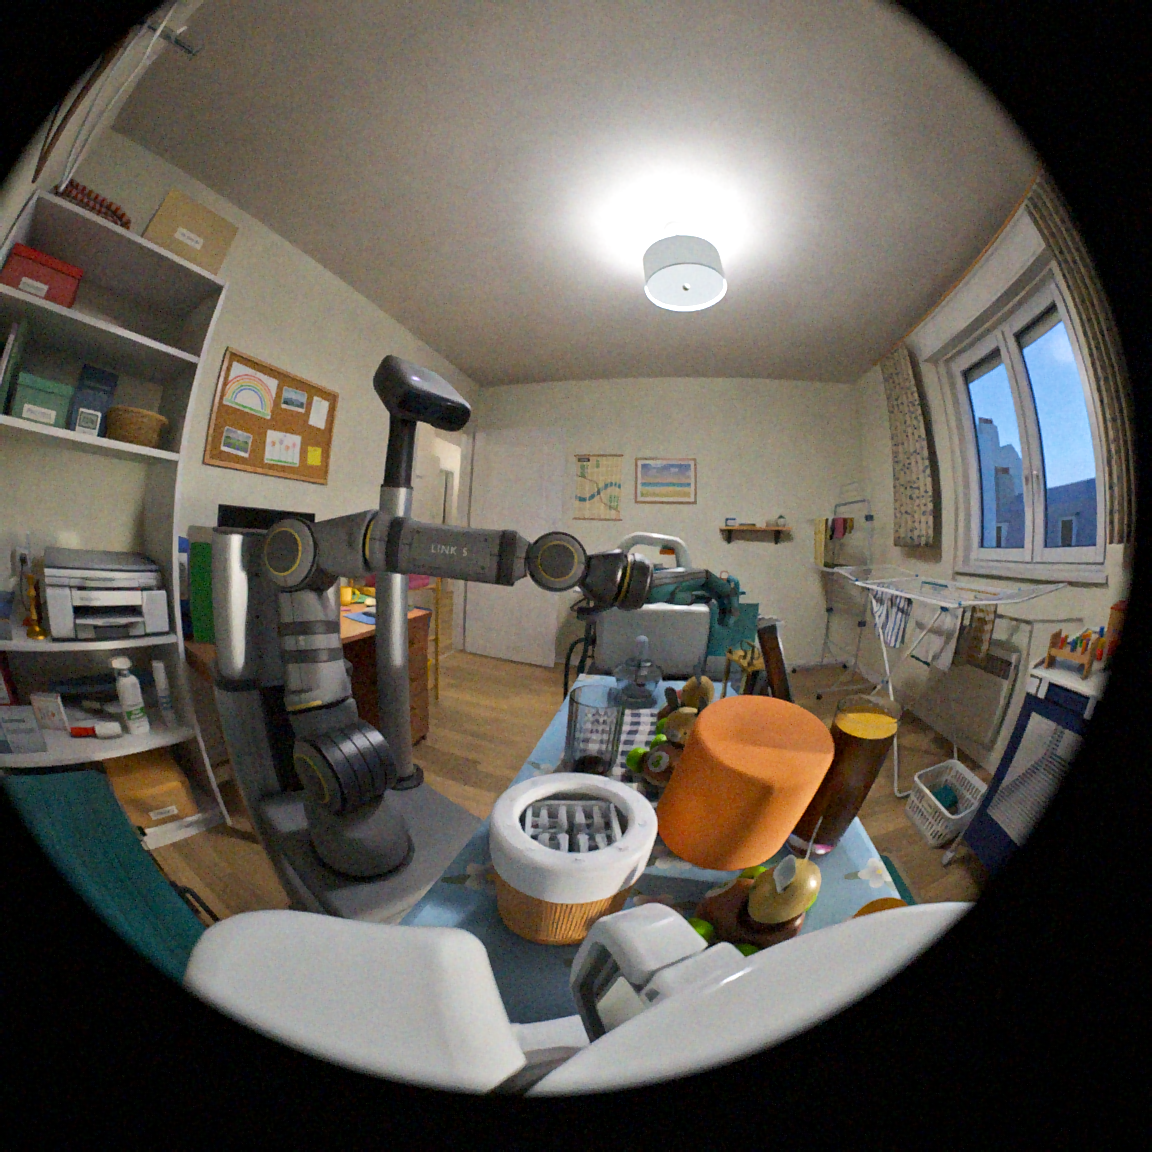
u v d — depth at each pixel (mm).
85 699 445
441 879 185
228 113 546
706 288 1325
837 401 2604
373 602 1716
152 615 670
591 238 1535
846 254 1178
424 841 362
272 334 1453
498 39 540
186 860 380
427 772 1406
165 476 825
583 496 3252
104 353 590
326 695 341
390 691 513
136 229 626
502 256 1712
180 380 867
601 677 681
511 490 3305
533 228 1492
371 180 1128
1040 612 404
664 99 721
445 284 1962
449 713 2057
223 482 1273
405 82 677
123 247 476
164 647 781
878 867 90
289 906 341
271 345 1459
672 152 954
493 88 742
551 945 119
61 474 547
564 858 135
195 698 998
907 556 1741
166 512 799
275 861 324
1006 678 501
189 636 832
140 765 513
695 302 1441
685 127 822
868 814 673
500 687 2539
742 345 2361
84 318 405
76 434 450
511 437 3360
